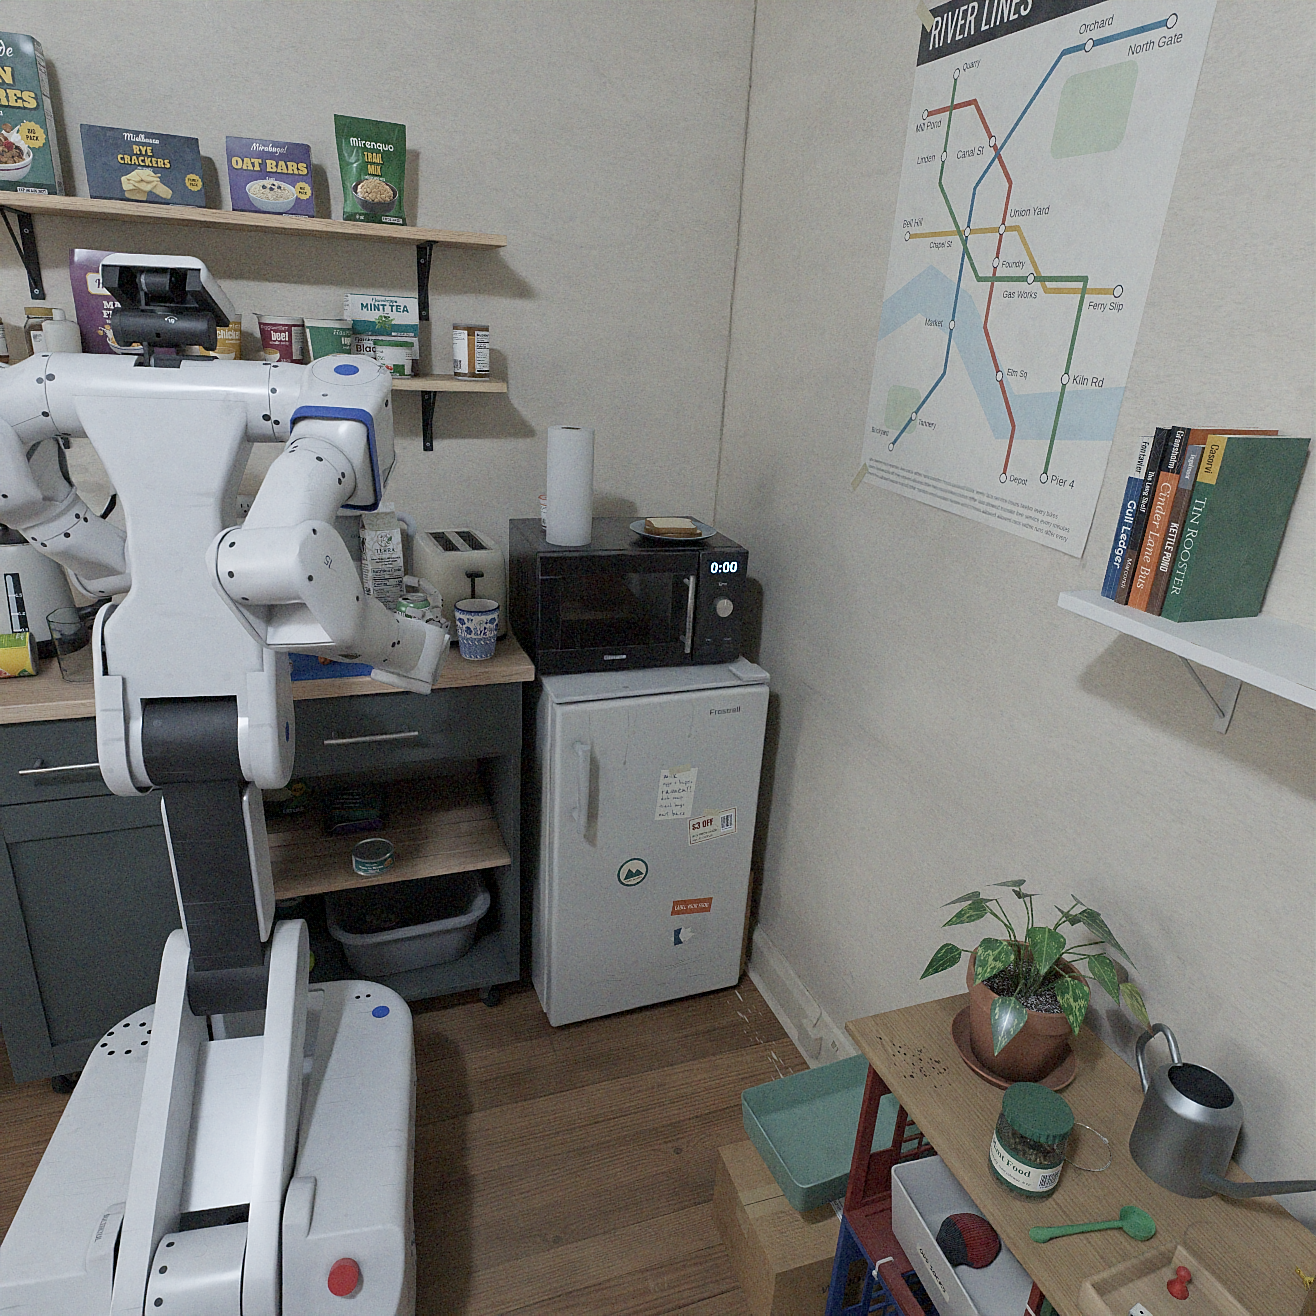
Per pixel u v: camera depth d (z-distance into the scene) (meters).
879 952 1.810
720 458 2.339
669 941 2.093
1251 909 1.063
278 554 0.960
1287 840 1.017
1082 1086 1.150
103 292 1.686
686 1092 1.956
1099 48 1.170
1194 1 1.047
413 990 2.009
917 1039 1.210
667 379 2.221
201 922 1.332
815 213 1.834
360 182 1.764
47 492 1.181
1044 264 1.280
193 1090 1.382
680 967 2.134
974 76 1.384
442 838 2.036
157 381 1.109
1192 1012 1.148
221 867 1.300
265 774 1.228
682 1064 2.029
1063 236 1.246
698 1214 1.691
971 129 1.399
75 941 1.688
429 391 2.038
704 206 2.109
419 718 1.762
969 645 1.492
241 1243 1.202
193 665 1.192
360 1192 1.279
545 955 2.054
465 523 2.173
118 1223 1.192
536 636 1.859
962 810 1.539
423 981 2.038
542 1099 1.917
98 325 1.700
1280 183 0.973
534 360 2.097
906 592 1.642
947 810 1.577
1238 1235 0.967
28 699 1.517
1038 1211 0.981
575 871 1.929
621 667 1.961
